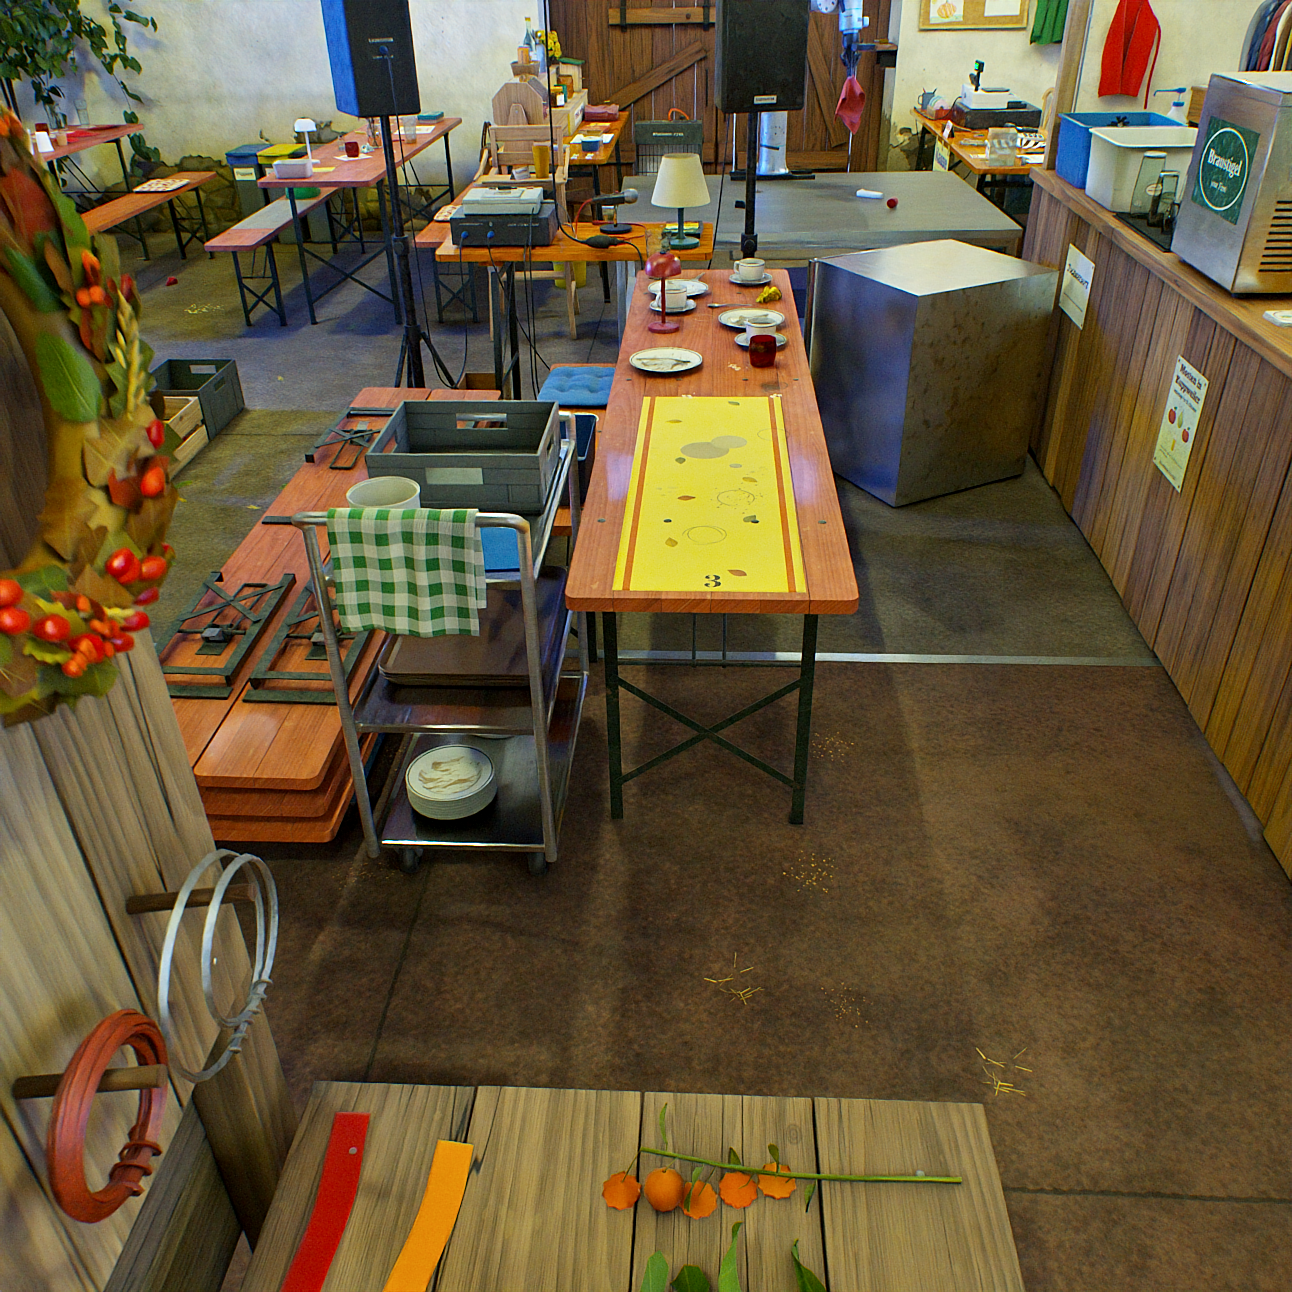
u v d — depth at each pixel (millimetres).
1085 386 3627
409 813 2374
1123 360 3291
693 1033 2052
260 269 6980
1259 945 2205
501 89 5603
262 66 7317
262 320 6025
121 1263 881
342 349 5567
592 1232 905
